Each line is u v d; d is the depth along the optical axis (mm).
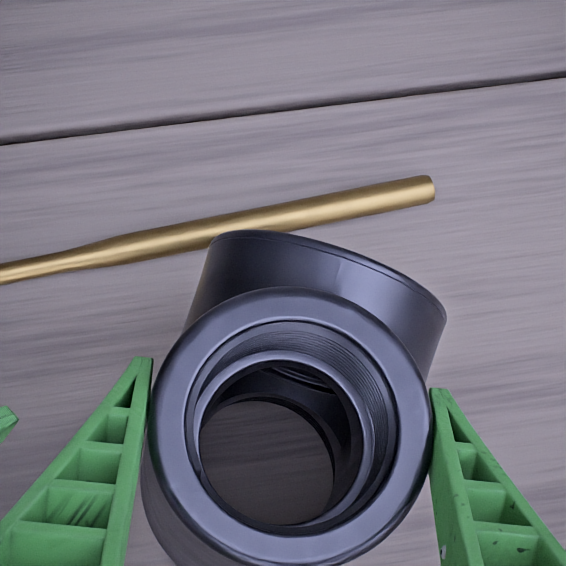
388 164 422
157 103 419
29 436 394
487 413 408
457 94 429
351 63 428
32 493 270
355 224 417
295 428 402
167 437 309
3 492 390
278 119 422
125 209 411
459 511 282
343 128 423
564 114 431
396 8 433
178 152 416
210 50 424
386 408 318
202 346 314
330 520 312
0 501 389
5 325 400
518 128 428
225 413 401
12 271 398
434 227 419
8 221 407
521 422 408
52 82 418
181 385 312
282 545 306
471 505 293
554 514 403
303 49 427
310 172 419
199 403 334
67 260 400
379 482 314
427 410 316
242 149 418
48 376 398
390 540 397
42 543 260
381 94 430
